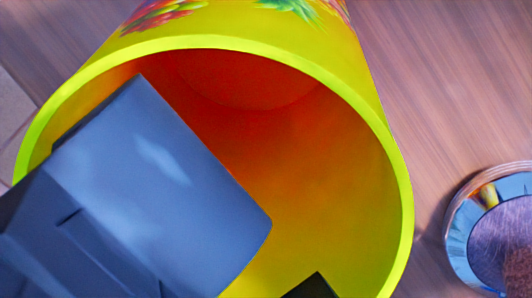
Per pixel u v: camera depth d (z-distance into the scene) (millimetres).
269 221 78
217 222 72
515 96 282
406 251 164
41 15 276
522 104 283
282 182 242
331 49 165
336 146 235
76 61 283
